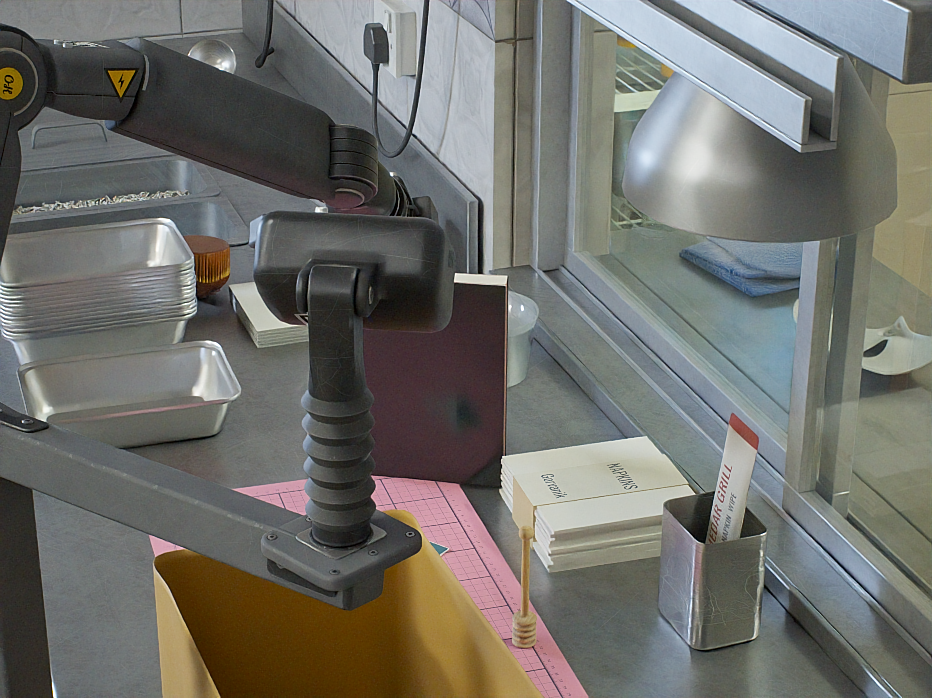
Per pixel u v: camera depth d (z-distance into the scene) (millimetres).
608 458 1848
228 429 1998
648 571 1749
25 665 1139
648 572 1747
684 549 1614
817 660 1622
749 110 934
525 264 2340
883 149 1211
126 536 1802
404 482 1890
